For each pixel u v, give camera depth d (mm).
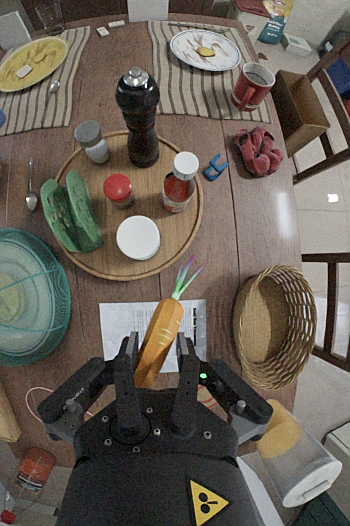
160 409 91
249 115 399
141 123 226
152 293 380
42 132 361
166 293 383
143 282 379
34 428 351
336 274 537
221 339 392
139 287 378
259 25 937
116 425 78
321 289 1226
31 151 359
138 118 218
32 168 356
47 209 245
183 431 73
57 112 361
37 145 360
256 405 91
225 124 397
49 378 359
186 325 385
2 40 301
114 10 809
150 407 92
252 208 399
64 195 326
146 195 350
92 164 342
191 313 386
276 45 1239
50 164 364
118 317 374
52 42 346
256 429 83
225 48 390
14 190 356
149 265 350
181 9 852
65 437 74
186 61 371
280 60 1235
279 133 409
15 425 333
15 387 350
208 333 389
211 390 126
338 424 1265
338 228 1246
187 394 98
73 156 335
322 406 1238
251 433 82
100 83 373
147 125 234
